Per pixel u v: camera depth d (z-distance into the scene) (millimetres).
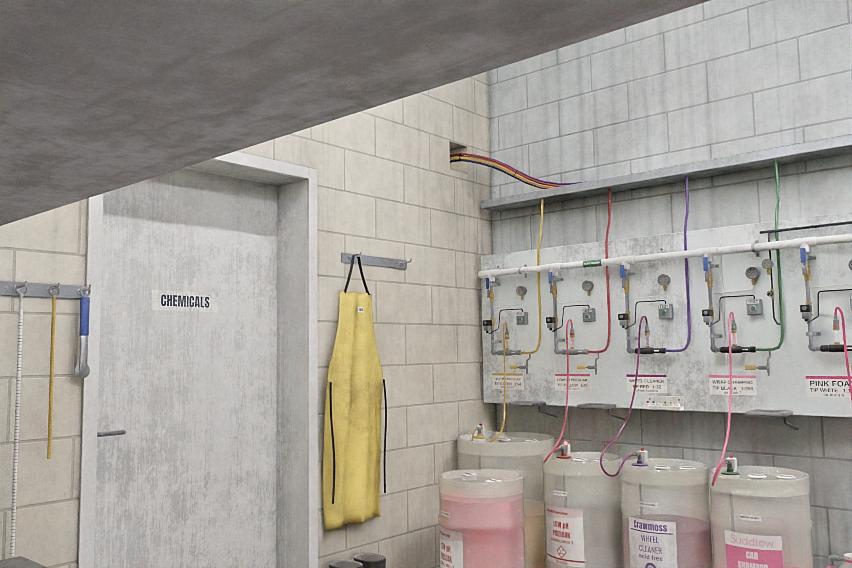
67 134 214
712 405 3316
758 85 3426
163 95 183
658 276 3517
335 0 135
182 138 219
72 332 2520
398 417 3667
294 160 3294
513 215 4277
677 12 3703
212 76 171
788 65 3345
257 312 3347
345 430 3303
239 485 3212
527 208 4217
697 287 3392
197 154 237
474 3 137
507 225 4300
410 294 3798
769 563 2809
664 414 3622
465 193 4201
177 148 230
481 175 4327
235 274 3275
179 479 3006
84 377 2495
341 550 3334
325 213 3408
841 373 2989
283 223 3430
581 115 4025
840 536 3098
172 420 3002
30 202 306
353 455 3367
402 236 3784
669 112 3699
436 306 3943
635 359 3567
